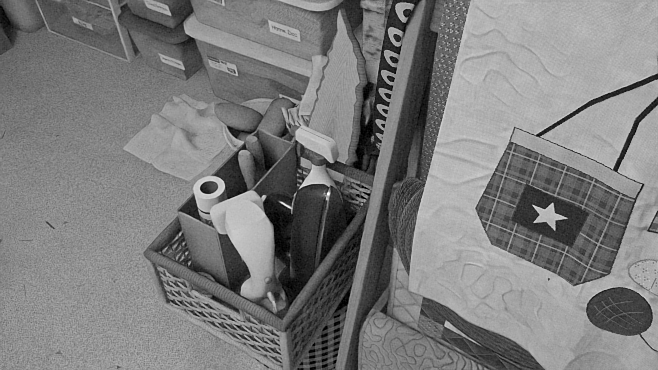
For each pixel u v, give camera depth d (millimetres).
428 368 976
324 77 1569
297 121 1808
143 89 2264
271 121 1859
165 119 2100
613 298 744
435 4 727
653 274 714
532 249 776
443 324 1010
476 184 793
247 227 945
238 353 1526
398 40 739
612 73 652
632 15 622
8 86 2289
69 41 2487
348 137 1583
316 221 1015
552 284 782
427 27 742
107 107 2196
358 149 1854
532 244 774
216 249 1074
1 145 2068
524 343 878
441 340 1047
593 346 800
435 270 893
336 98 1565
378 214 876
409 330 1003
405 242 893
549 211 750
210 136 2078
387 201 889
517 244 784
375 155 1727
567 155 714
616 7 626
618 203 691
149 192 1907
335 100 1569
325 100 1591
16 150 2050
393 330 1002
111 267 1714
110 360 1521
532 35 678
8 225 1827
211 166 1980
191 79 2300
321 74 1788
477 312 893
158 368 1503
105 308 1623
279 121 1854
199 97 2226
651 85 627
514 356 927
